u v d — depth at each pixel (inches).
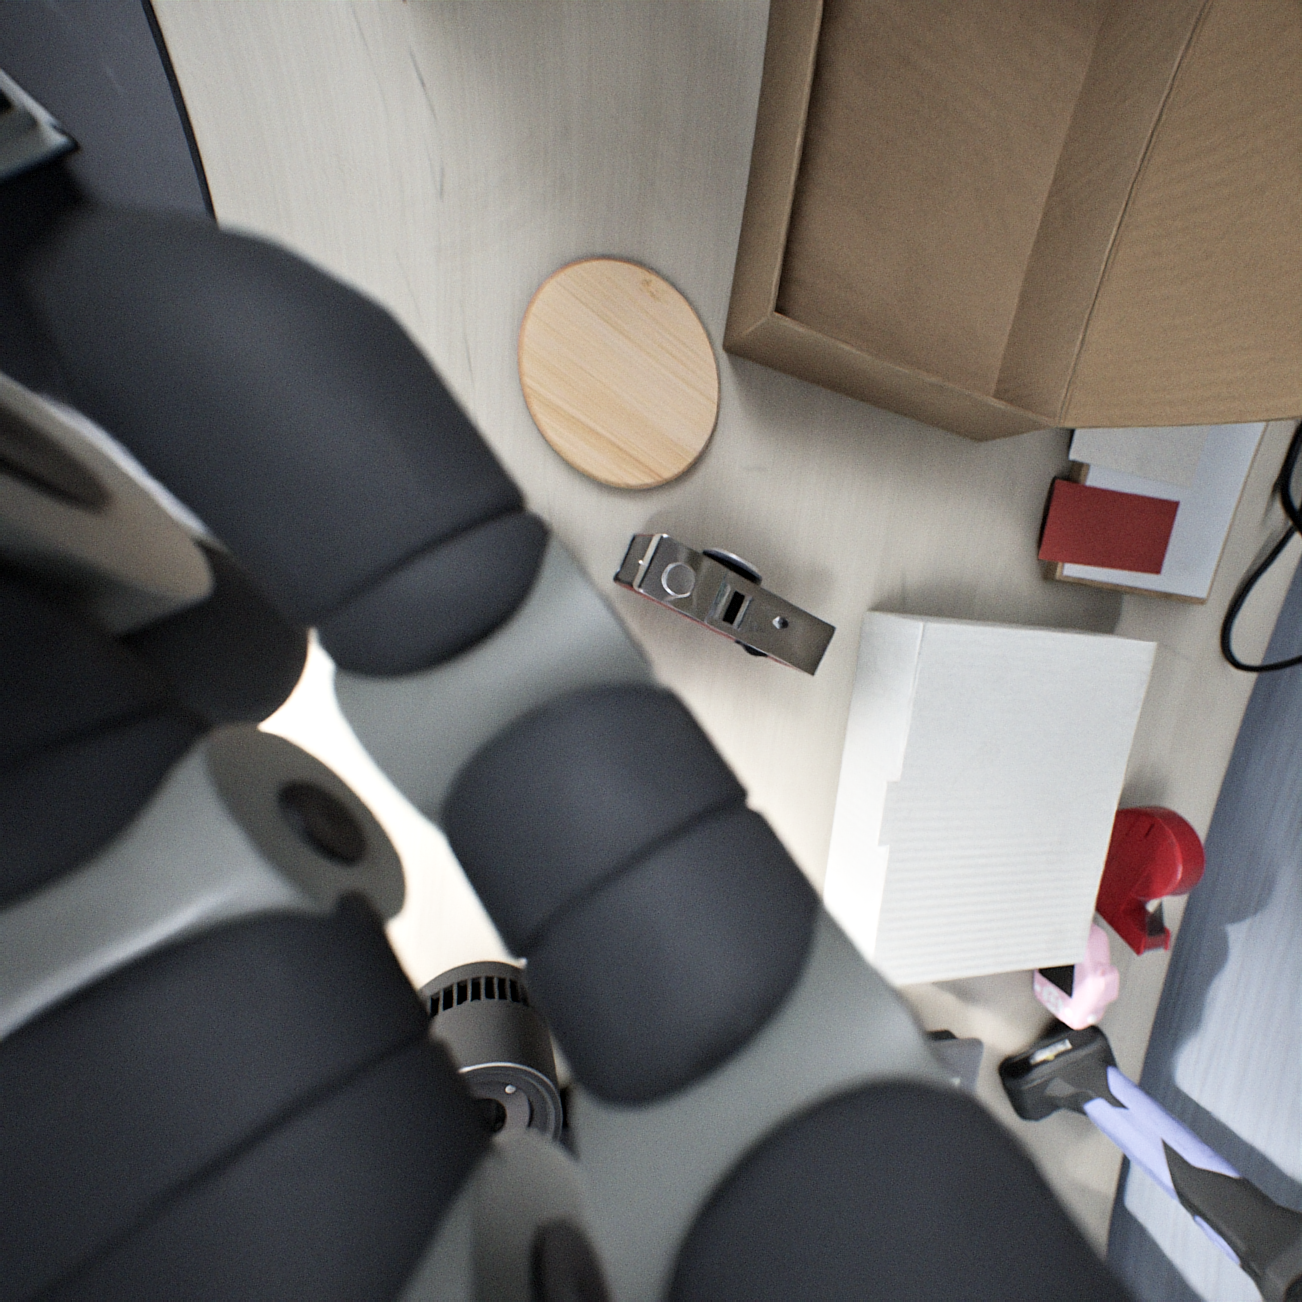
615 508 14.93
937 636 15.67
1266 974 24.15
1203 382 14.14
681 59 13.73
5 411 2.51
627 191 13.76
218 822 2.07
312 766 2.66
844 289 15.61
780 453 16.02
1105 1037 23.22
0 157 29.69
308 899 2.16
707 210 14.34
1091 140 16.06
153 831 2.08
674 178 14.02
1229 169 14.14
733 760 17.41
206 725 2.30
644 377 14.20
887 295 16.01
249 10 11.89
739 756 17.45
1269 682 24.54
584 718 2.10
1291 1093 23.65
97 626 2.24
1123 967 25.17
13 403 2.63
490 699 2.16
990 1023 23.28
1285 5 14.03
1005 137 16.24
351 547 2.01
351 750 14.15
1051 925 19.34
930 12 15.13
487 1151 2.11
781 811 18.32
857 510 17.09
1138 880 21.82
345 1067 2.00
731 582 13.69
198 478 1.98
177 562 2.63
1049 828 18.45
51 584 2.24
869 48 14.80
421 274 12.88
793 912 2.05
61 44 29.98
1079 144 16.34
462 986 15.57
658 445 14.59
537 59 12.97
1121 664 17.99
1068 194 16.34
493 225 13.11
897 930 17.29
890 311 16.12
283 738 2.61
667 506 15.33
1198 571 21.22
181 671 2.82
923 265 16.17
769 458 15.95
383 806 14.62
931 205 15.93
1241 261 13.92
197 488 2.00
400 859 2.80
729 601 13.74
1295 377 13.40
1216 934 25.51
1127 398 14.88
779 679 17.37
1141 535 20.04
